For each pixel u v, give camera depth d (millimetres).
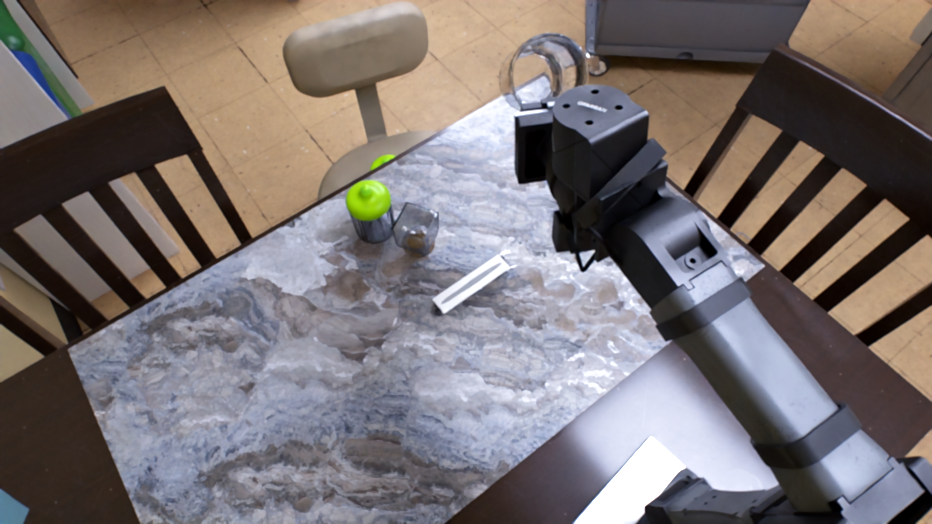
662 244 437
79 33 2507
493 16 2488
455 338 945
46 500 841
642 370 913
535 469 844
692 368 913
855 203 940
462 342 941
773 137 2117
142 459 863
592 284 987
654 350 925
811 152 2078
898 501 373
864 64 2287
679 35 2081
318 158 2126
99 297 1865
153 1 2601
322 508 823
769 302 965
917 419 865
